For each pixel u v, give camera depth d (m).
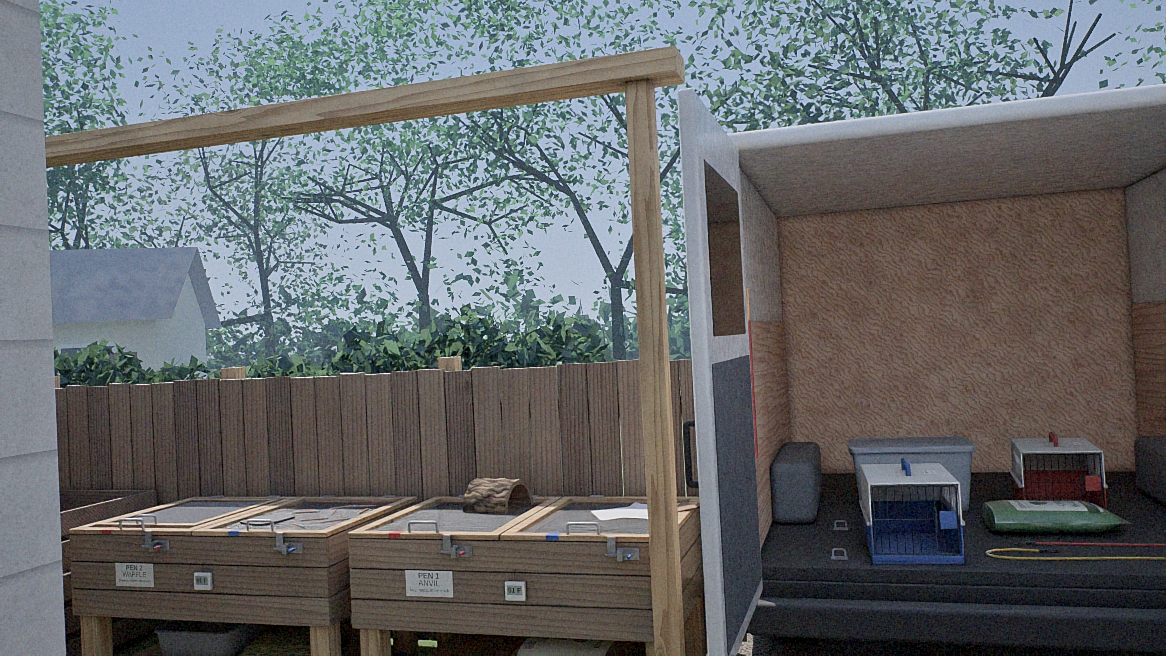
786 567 3.281
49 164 3.997
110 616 3.937
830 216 5.306
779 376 4.819
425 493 4.431
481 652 3.954
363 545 3.584
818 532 3.803
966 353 5.092
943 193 4.747
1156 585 2.944
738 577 2.644
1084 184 4.687
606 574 3.314
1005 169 4.078
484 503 3.937
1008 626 2.960
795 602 3.180
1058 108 3.016
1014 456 4.128
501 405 4.335
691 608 3.590
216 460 4.779
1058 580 3.026
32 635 0.905
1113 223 4.884
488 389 4.338
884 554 3.252
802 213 5.274
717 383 2.479
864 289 5.250
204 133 3.627
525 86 3.236
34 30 0.947
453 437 4.389
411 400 4.455
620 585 3.283
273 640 4.046
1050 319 4.971
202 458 4.805
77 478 5.042
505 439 4.312
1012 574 3.067
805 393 5.343
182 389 4.843
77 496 4.979
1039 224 4.988
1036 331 4.990
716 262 2.587
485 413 4.342
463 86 3.305
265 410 4.694
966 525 3.790
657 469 3.134
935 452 4.065
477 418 4.354
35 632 0.908
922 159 3.716
